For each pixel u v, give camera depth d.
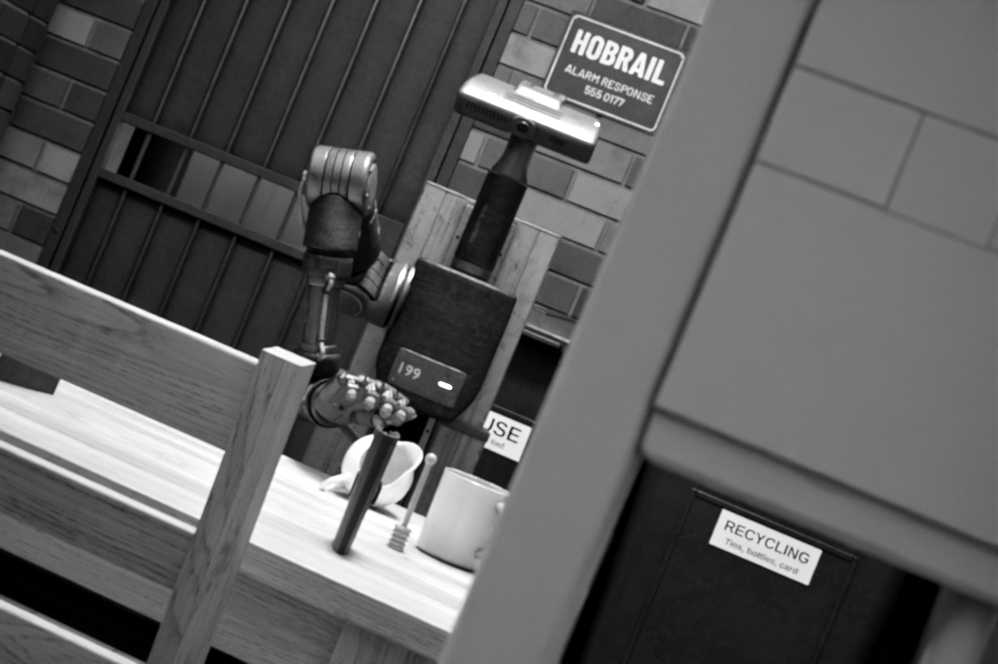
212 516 1.392
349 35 4.410
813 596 3.392
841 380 0.418
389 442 1.758
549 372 3.506
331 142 4.395
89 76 4.494
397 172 4.359
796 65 0.426
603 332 0.431
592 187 4.243
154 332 1.405
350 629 1.642
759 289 0.423
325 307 2.448
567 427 0.431
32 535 1.729
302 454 4.342
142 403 1.410
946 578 0.412
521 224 2.846
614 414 0.429
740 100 0.430
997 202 0.415
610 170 4.239
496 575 0.431
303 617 1.675
